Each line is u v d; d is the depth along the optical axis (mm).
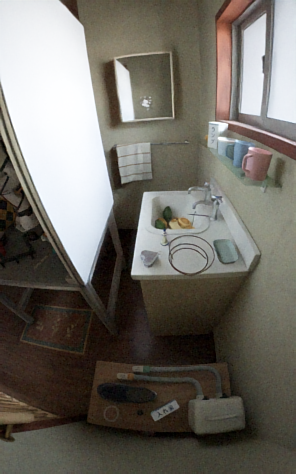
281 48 258
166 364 973
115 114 1170
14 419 227
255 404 393
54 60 344
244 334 594
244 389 497
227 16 358
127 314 1276
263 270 498
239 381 556
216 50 528
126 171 1412
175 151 1366
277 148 350
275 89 364
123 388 527
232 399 387
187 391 553
